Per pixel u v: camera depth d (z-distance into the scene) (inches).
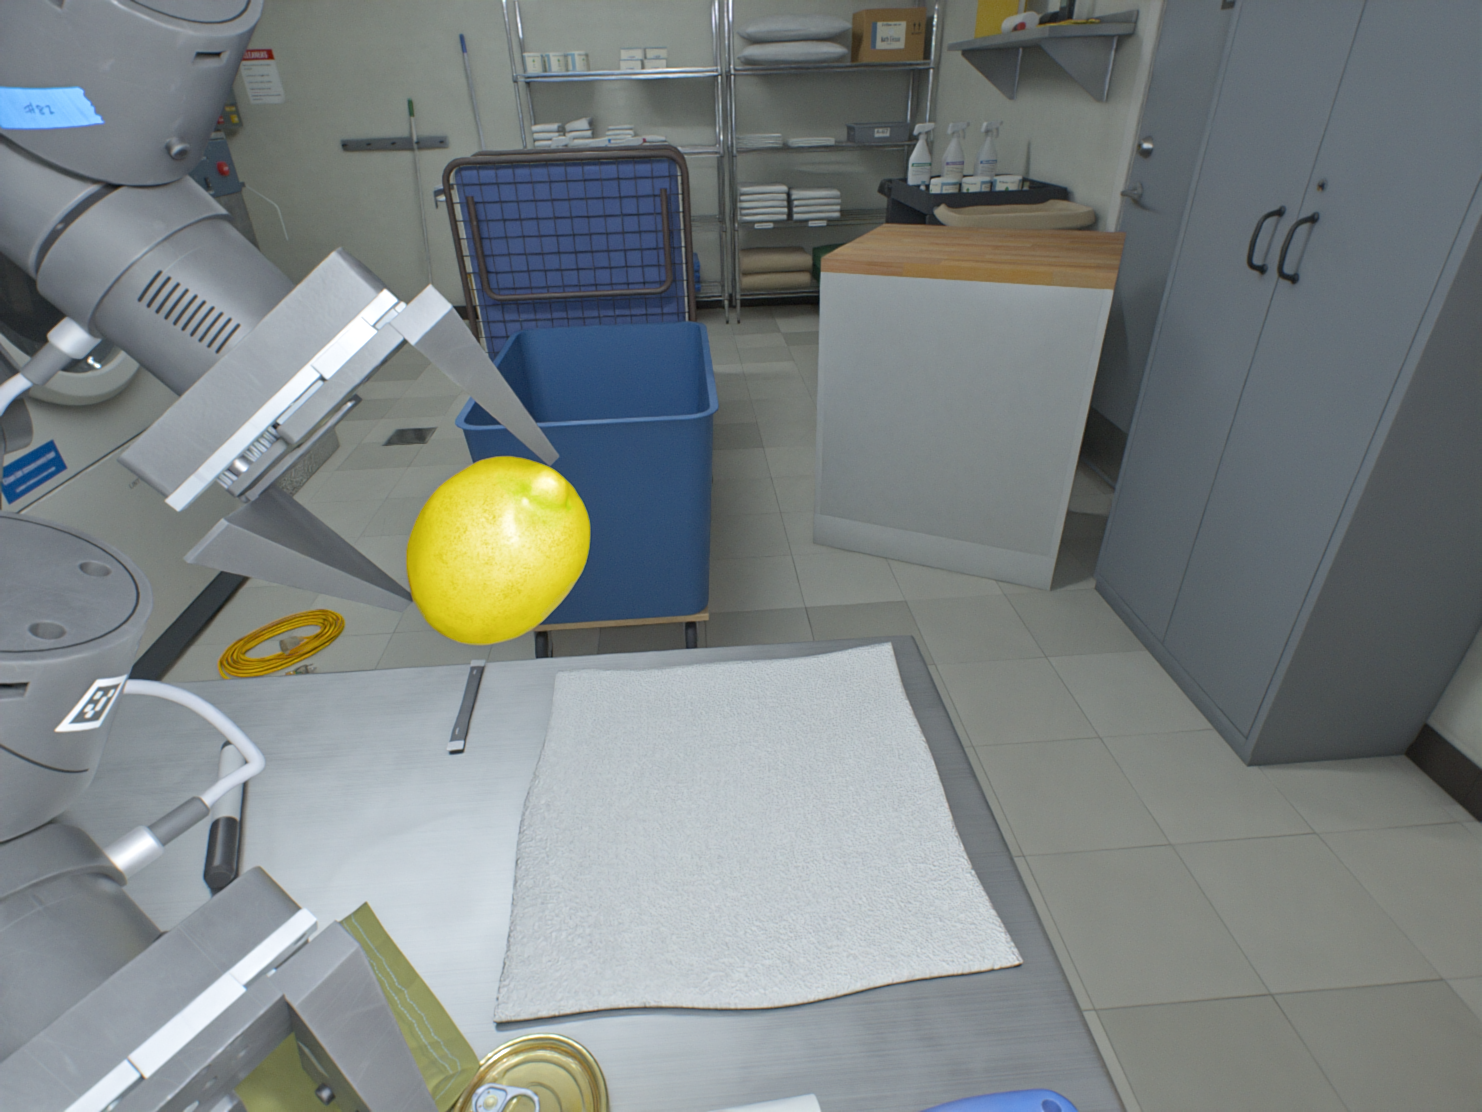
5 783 7.18
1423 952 54.00
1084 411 81.93
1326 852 61.11
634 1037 16.76
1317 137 56.93
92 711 7.55
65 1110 6.57
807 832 21.05
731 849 20.66
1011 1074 15.91
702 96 193.49
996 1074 15.92
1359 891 58.13
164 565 84.40
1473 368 50.66
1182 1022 50.47
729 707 25.41
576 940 18.51
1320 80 56.37
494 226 92.77
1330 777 67.57
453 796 22.71
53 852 8.08
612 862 20.42
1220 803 65.52
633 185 91.53
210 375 9.86
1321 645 61.98
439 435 142.80
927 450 91.51
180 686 27.41
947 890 19.36
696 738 24.24
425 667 27.91
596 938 18.54
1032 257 82.78
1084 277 76.06
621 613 80.20
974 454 89.29
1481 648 62.32
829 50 175.51
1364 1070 47.74
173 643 85.32
